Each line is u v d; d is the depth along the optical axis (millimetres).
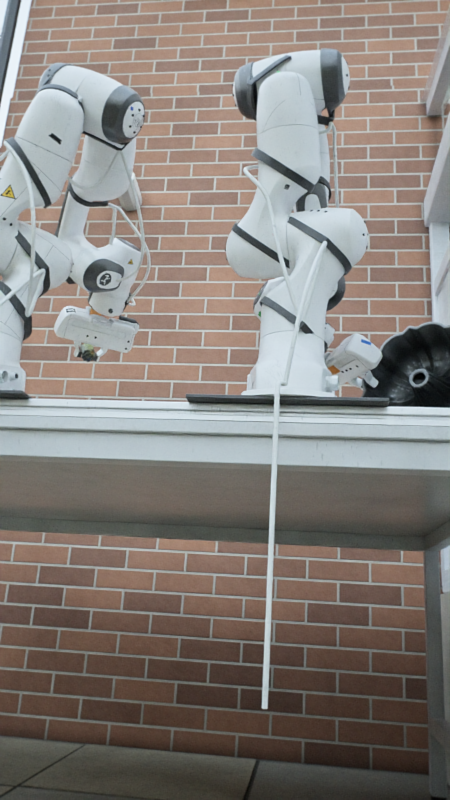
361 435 957
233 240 1212
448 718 2148
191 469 1264
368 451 958
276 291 1141
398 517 1714
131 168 1446
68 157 1244
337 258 1145
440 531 1825
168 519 2061
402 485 1290
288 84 1165
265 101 1179
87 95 1259
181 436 1000
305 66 1230
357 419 977
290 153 1161
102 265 1544
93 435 1017
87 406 1036
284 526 2052
